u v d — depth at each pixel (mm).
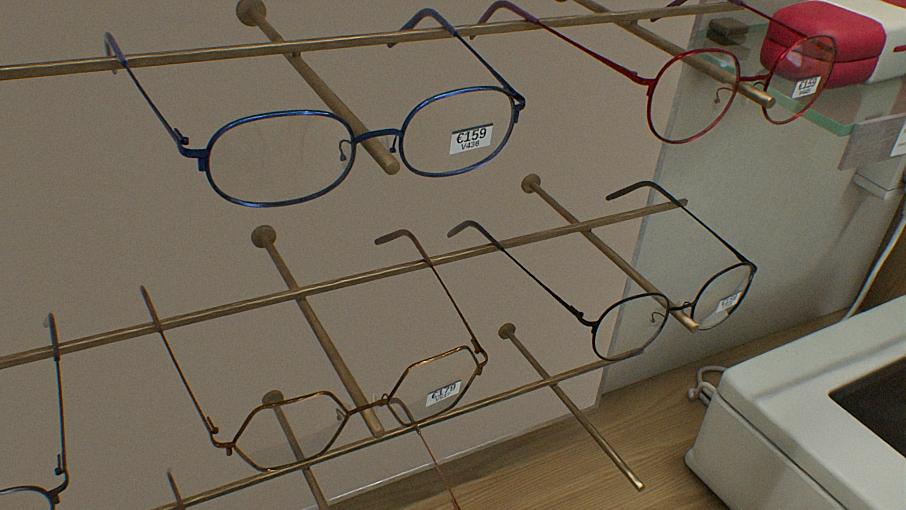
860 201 907
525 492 740
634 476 522
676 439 814
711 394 865
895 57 559
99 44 374
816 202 862
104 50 376
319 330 407
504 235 577
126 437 508
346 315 544
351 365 572
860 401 846
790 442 657
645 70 557
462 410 547
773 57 551
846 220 915
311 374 558
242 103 424
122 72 386
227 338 504
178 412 518
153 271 453
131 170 414
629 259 667
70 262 425
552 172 566
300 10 412
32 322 433
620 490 753
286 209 474
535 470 762
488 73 492
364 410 365
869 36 529
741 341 949
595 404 764
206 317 400
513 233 581
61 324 442
